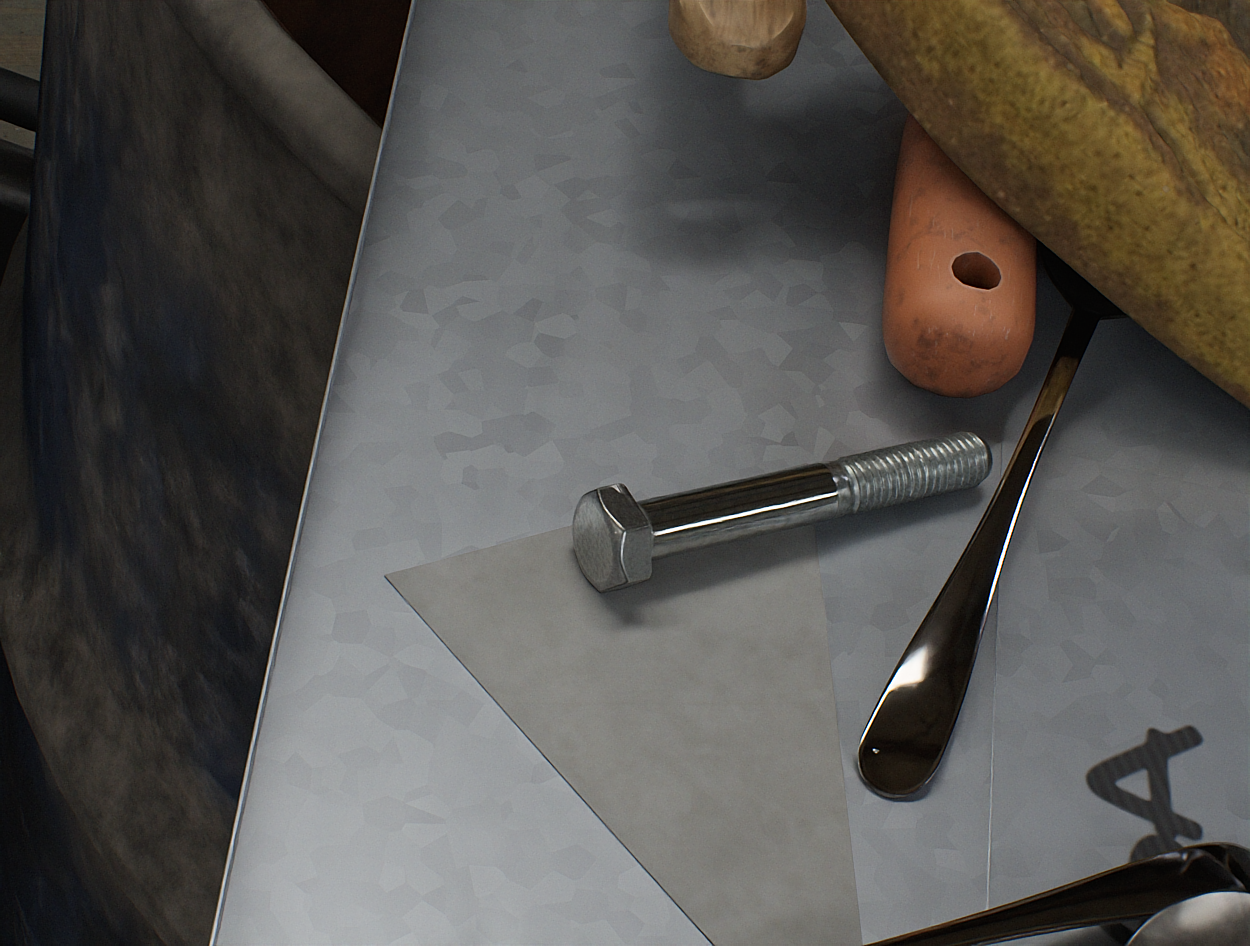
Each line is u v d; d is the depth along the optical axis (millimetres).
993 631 488
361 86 1068
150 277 644
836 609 484
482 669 460
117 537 712
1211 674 490
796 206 546
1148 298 515
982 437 505
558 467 492
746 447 504
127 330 667
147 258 643
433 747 449
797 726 466
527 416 498
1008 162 511
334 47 1038
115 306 671
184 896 741
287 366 604
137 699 736
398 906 429
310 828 435
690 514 474
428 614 465
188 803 733
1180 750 478
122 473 696
